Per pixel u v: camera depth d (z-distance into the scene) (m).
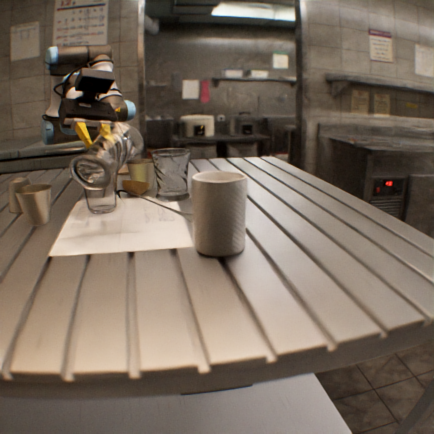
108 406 0.889
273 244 0.534
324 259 0.482
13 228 0.600
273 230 0.588
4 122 2.094
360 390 1.167
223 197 0.457
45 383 0.267
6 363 0.272
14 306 0.360
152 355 0.297
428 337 0.363
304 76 2.316
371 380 1.214
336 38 2.228
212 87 4.745
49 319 0.342
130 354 0.312
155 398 0.937
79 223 0.624
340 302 0.376
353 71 2.350
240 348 0.308
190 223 0.622
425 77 2.444
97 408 0.876
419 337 0.357
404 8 2.170
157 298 0.392
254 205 0.718
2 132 2.118
